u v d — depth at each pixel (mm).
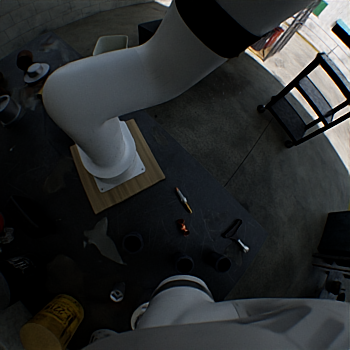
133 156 312
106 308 270
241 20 53
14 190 293
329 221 1573
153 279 321
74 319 202
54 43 468
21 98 365
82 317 236
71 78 109
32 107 369
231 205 423
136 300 272
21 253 252
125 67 127
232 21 56
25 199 271
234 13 51
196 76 120
